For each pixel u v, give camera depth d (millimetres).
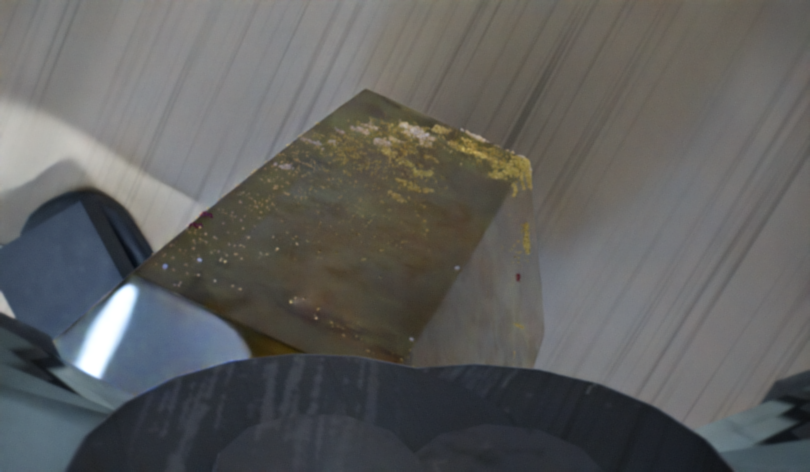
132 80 166
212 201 169
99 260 164
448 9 156
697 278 158
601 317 162
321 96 162
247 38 162
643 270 159
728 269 157
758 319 158
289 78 162
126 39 165
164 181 169
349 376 51
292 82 162
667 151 155
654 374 163
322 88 161
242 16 161
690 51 151
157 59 165
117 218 169
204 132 166
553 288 162
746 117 152
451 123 159
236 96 164
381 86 160
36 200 174
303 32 160
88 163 171
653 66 152
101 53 166
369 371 51
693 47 151
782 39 149
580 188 158
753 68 150
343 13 158
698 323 160
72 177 172
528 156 158
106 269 164
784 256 155
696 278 158
